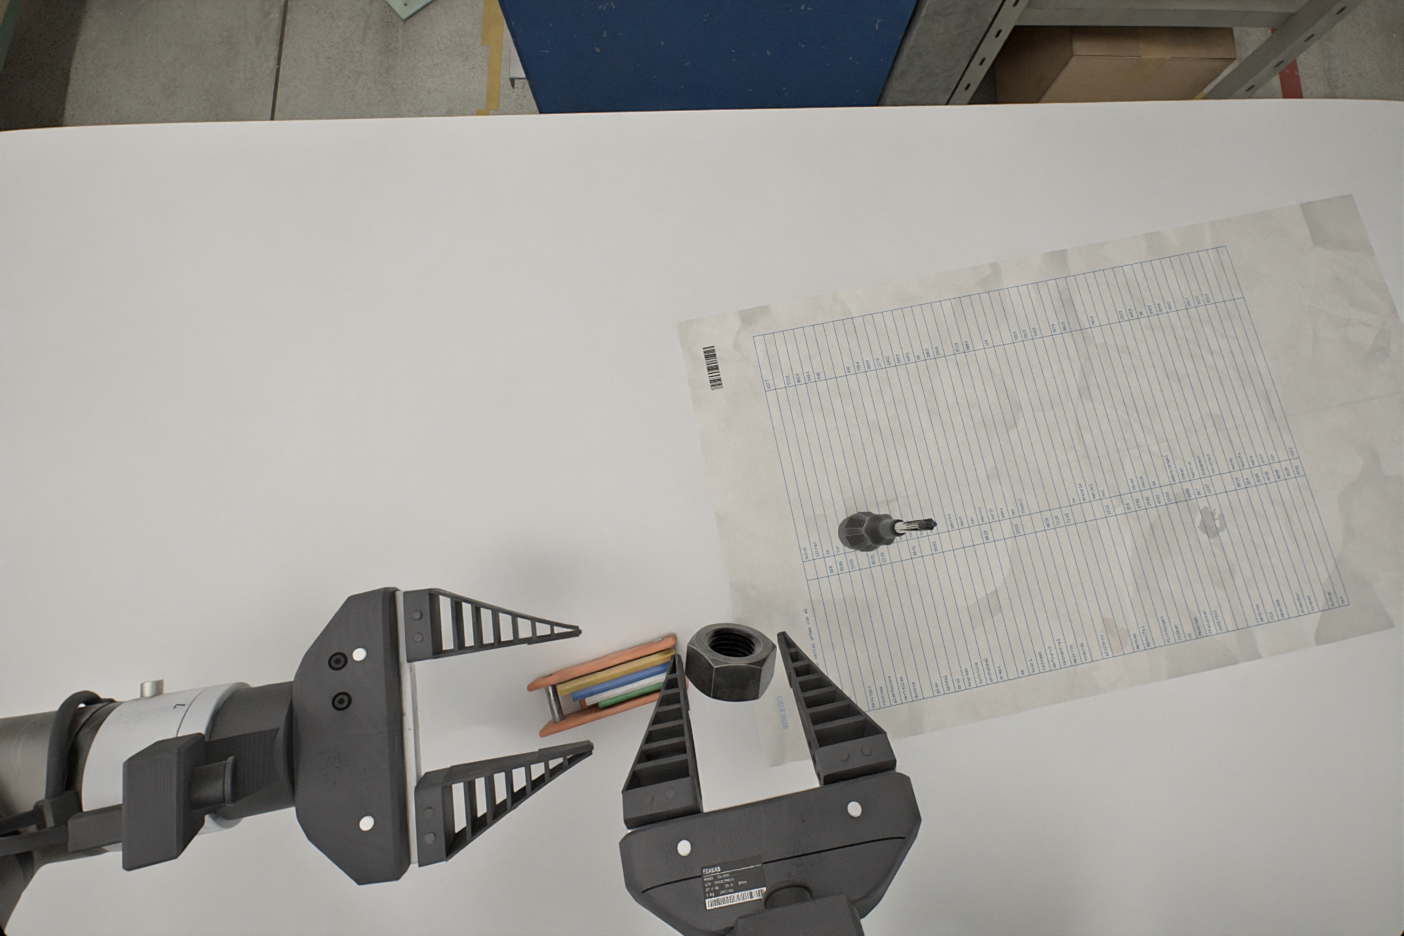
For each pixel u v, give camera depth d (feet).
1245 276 1.567
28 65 4.600
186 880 1.341
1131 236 1.583
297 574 1.444
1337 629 1.434
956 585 1.446
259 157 1.607
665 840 0.827
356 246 1.570
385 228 1.578
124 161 1.603
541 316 1.543
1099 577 1.450
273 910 1.333
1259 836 1.365
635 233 1.578
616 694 1.323
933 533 1.464
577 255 1.569
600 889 1.343
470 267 1.562
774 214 1.588
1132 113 1.638
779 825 0.822
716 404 1.510
